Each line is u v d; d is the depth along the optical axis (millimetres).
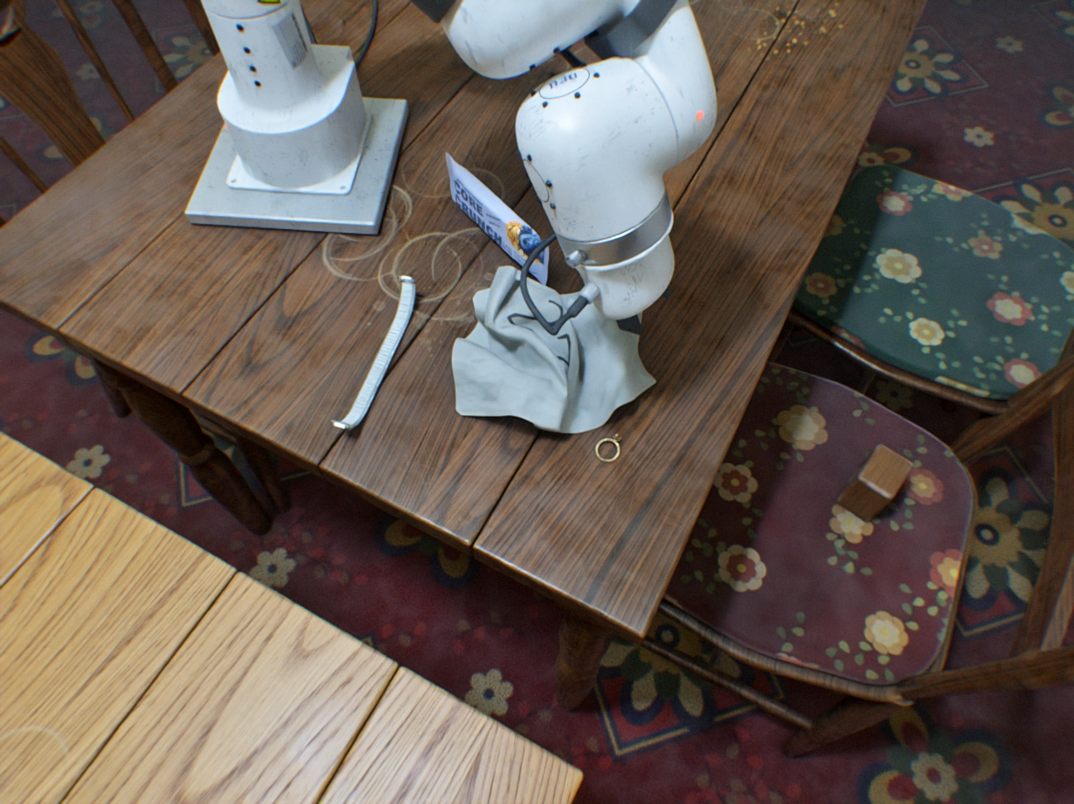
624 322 539
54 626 548
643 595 561
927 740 1184
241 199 754
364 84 880
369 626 1275
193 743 507
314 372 665
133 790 492
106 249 742
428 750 505
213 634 545
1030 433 1477
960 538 884
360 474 613
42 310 701
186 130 836
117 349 678
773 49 918
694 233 756
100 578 567
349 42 923
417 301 708
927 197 1183
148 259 735
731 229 759
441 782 495
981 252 1122
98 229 756
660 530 588
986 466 1438
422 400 651
